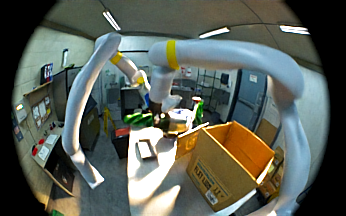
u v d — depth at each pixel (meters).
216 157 0.336
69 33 0.518
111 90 2.837
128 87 2.459
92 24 0.891
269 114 1.416
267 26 0.351
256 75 1.768
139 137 0.815
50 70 0.407
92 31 1.250
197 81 3.345
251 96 2.052
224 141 0.582
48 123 0.585
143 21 1.528
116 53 0.360
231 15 0.710
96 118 1.780
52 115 0.733
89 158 1.280
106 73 2.492
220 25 1.249
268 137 1.296
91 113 1.537
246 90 2.210
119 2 0.535
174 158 0.638
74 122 0.227
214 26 1.397
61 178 0.365
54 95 0.729
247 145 0.420
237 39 1.584
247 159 0.404
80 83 0.218
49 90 0.576
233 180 0.240
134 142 0.750
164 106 0.335
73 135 0.225
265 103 1.501
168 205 0.337
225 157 0.295
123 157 1.552
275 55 0.063
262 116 1.601
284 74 0.057
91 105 1.540
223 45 0.134
